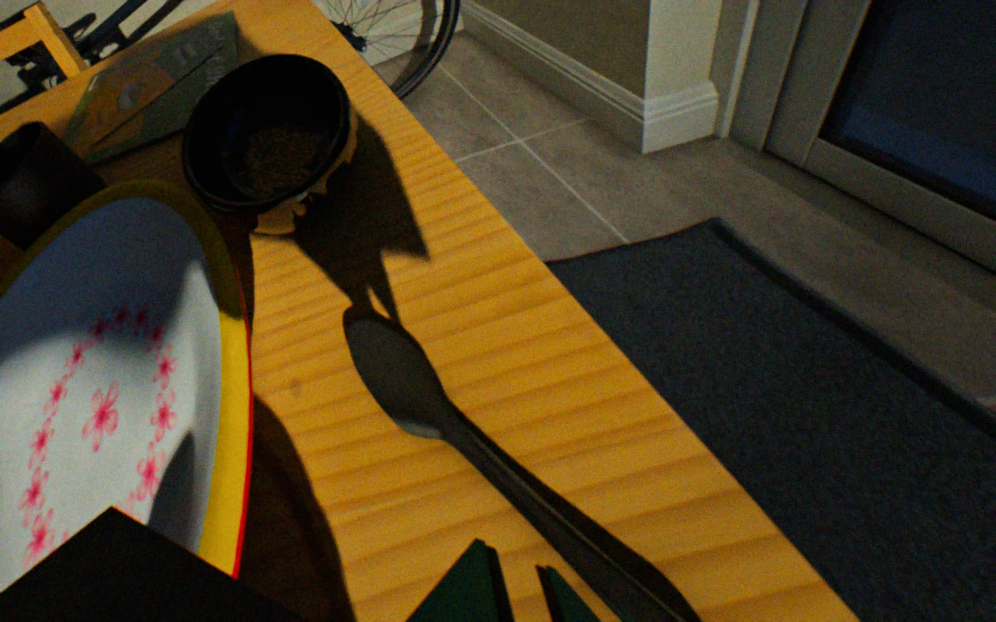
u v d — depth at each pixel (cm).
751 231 54.2
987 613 31.0
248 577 12.0
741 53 55.2
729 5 53.4
